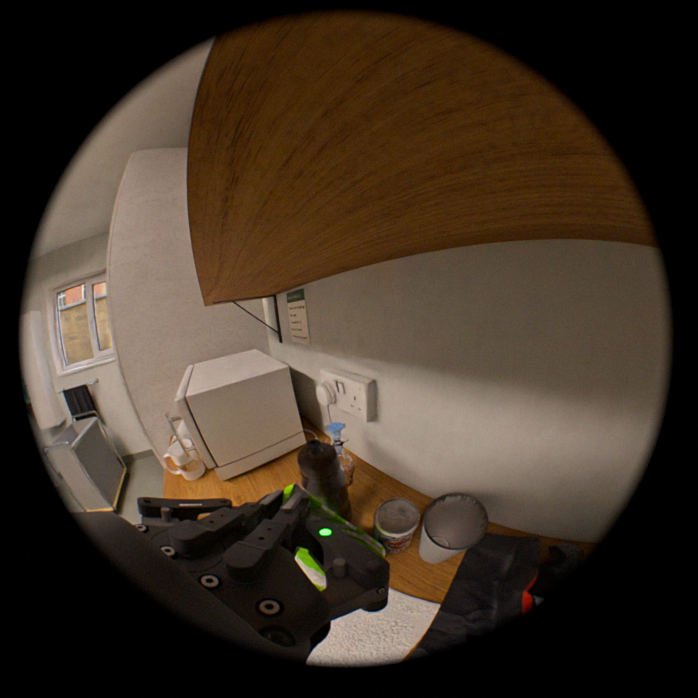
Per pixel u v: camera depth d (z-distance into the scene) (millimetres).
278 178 61
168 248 459
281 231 123
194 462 327
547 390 131
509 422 171
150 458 1037
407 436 312
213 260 146
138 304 406
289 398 460
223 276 218
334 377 392
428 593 83
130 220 308
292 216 102
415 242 179
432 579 107
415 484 311
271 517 79
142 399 419
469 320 202
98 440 480
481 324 191
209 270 173
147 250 397
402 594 92
